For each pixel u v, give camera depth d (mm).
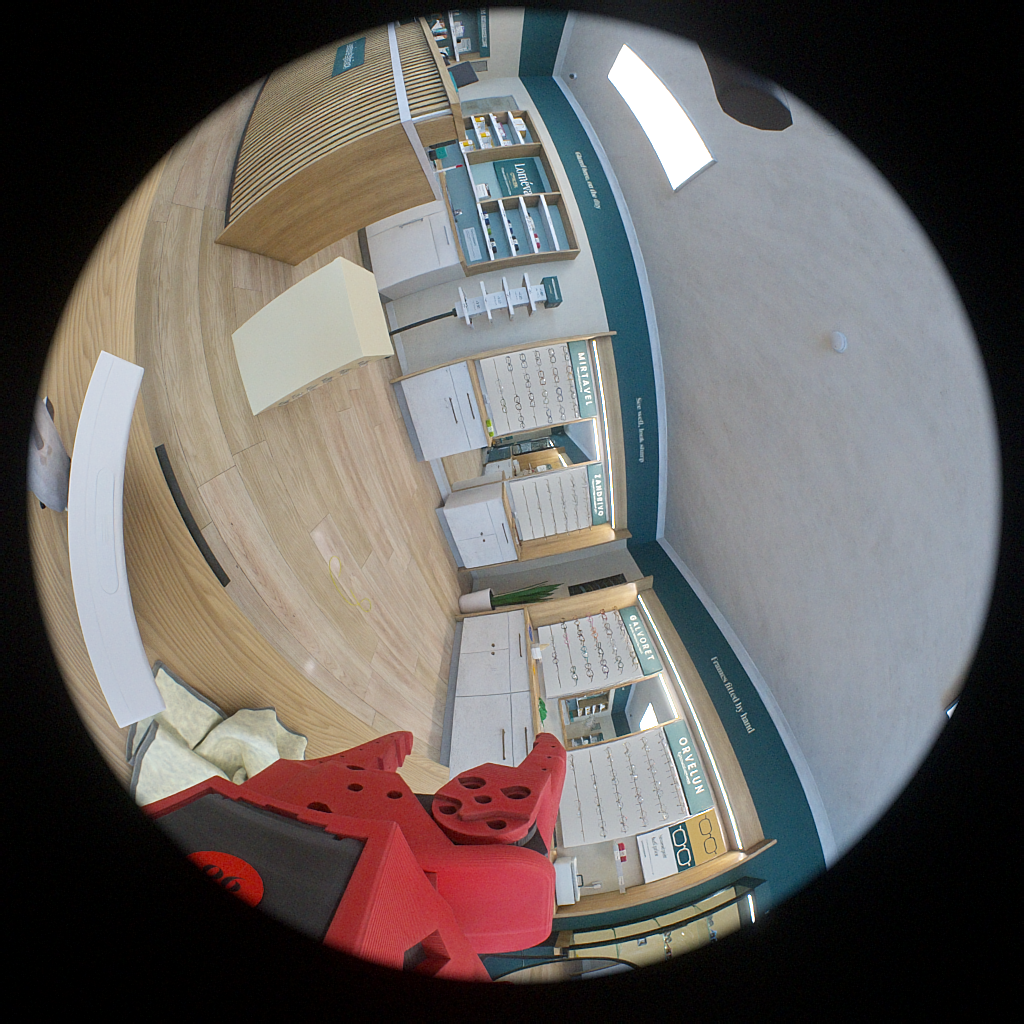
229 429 641
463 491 3118
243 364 660
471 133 1209
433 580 2376
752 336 1191
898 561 375
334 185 456
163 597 75
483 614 2609
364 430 1699
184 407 426
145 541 69
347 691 937
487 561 3101
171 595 83
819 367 760
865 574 598
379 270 1715
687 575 2814
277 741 115
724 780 776
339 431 1405
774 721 1044
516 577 3599
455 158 1409
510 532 2905
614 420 2587
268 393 737
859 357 472
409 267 1738
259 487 784
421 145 410
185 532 109
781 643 1258
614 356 2544
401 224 1528
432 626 2087
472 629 2473
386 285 1790
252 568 679
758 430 1429
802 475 1091
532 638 2485
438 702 1726
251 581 659
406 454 2371
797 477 1137
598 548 3585
